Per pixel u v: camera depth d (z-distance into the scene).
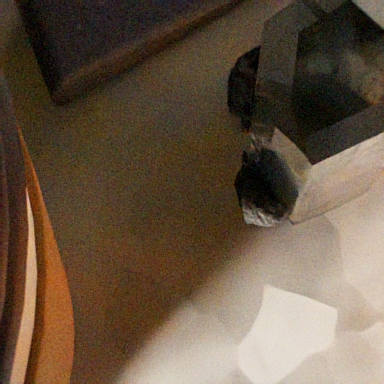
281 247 0.170
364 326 0.167
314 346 0.167
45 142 0.176
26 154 0.099
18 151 0.078
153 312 0.169
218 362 0.167
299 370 0.166
